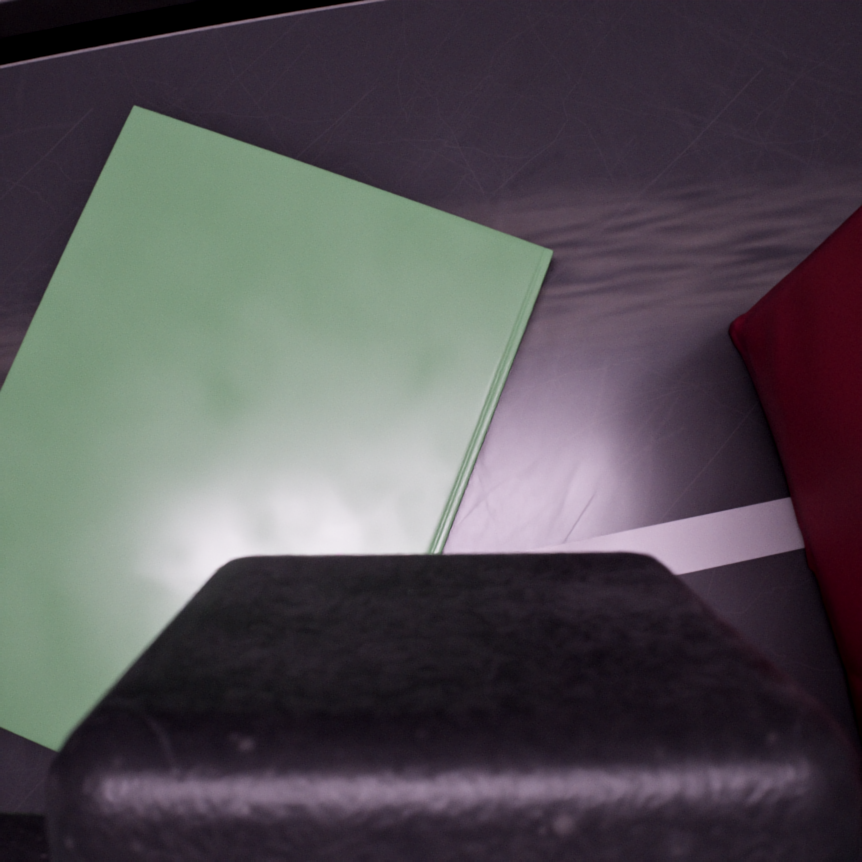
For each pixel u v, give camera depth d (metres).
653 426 0.365
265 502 0.349
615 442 0.364
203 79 0.388
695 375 0.369
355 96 0.387
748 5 0.397
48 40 0.488
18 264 0.374
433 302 0.362
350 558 0.066
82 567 0.344
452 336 0.360
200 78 0.388
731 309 0.373
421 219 0.368
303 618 0.052
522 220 0.379
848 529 0.311
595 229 0.378
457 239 0.366
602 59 0.391
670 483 0.362
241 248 0.365
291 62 0.390
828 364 0.289
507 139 0.385
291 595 0.056
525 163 0.383
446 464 0.352
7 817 0.074
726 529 0.359
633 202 0.381
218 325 0.360
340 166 0.382
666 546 0.357
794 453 0.338
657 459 0.363
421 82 0.389
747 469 0.363
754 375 0.360
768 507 0.360
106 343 0.358
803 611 0.354
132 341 0.358
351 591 0.057
